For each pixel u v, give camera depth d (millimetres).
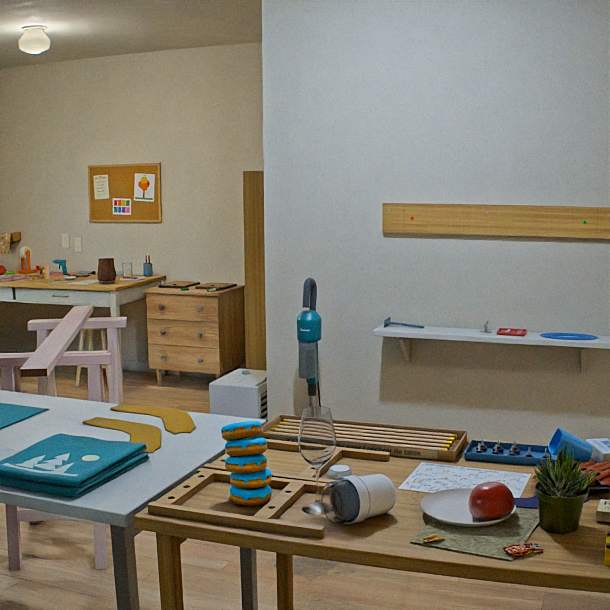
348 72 3515
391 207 3519
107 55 6273
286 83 3617
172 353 6000
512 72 3280
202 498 1950
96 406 2738
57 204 6663
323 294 3704
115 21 4870
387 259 3580
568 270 3323
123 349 6642
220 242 6208
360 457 2216
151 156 6302
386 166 3521
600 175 3222
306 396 3804
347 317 3681
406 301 3579
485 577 1580
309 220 3675
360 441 2284
